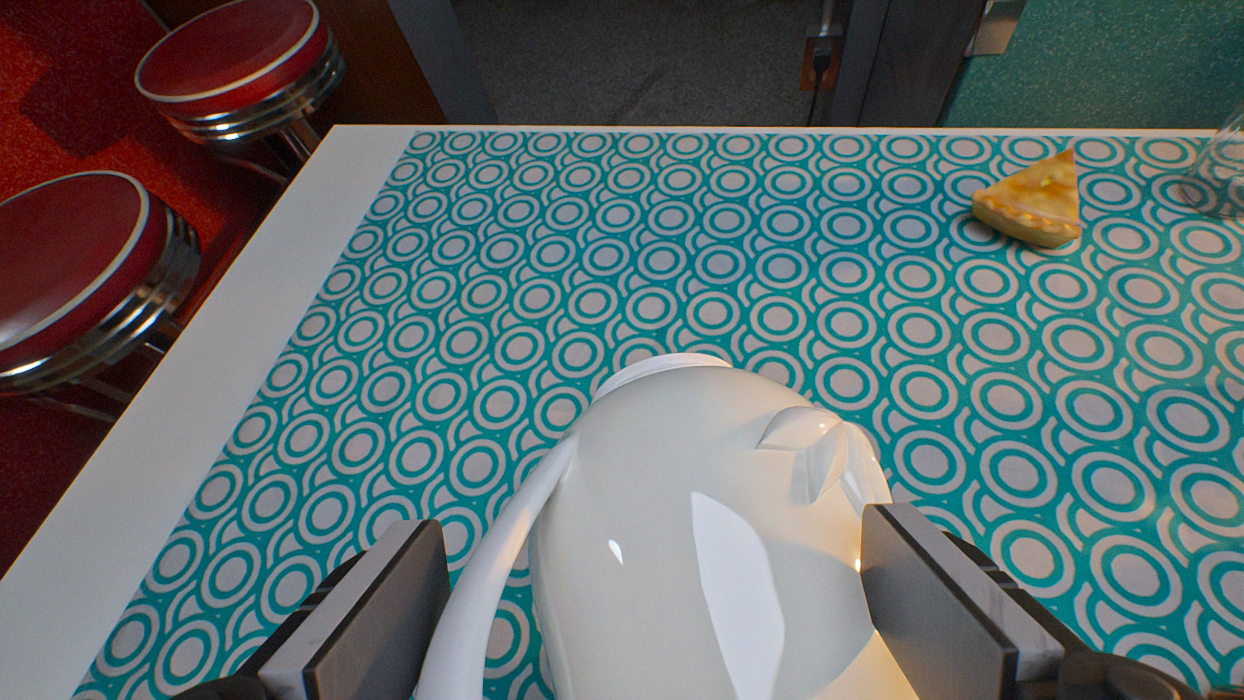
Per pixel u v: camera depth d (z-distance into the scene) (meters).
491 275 0.494
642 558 0.097
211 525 0.402
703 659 0.086
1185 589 0.296
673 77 1.831
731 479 0.100
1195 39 0.531
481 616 0.081
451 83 1.297
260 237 0.572
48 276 0.680
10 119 1.030
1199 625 0.287
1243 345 0.362
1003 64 0.582
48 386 0.700
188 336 0.510
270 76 0.917
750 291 0.443
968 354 0.387
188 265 0.786
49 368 0.684
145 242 0.727
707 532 0.095
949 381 0.378
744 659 0.085
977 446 0.352
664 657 0.088
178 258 0.770
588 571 0.102
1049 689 0.057
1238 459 0.326
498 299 0.478
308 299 0.513
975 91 0.613
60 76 1.098
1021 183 0.422
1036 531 0.321
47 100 1.081
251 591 0.371
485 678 0.322
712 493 0.099
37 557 0.410
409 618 0.082
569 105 1.832
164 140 1.300
